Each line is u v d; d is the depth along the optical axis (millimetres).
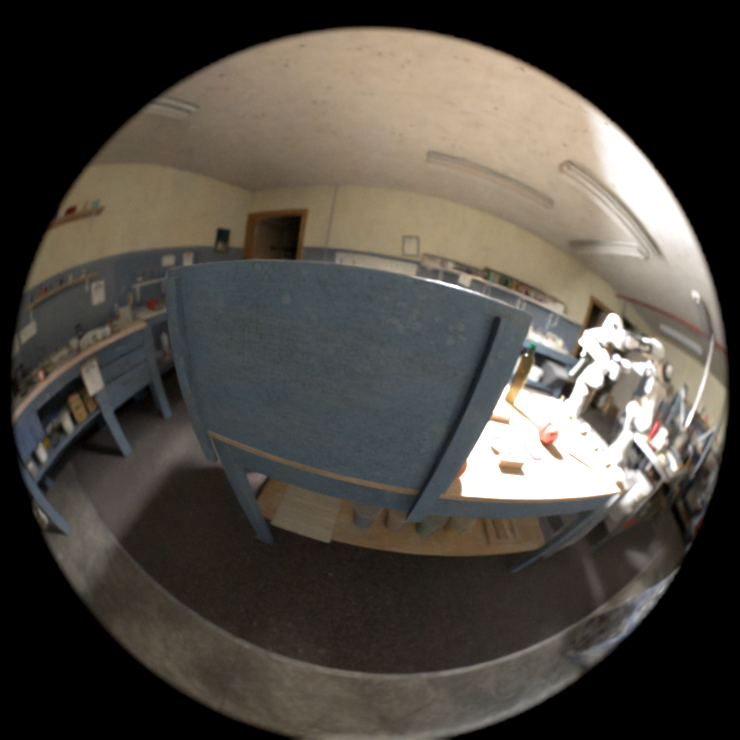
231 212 2031
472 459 533
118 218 555
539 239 2015
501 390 298
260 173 1589
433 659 416
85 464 605
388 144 1064
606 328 636
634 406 602
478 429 314
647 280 831
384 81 311
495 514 501
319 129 857
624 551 578
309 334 302
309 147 1143
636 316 1897
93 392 615
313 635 515
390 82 316
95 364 614
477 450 568
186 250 1616
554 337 2600
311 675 307
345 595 735
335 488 512
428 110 537
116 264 799
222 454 540
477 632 522
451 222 2209
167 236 1275
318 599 692
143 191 639
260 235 2750
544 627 401
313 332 300
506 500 422
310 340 306
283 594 673
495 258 2322
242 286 278
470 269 2359
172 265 1520
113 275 821
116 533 455
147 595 299
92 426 843
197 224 1599
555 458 561
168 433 1300
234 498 1068
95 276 609
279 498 882
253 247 2760
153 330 1565
